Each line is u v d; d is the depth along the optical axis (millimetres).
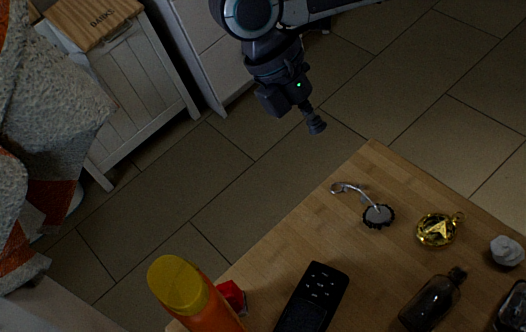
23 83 288
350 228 737
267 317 697
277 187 1773
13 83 278
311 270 695
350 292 687
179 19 1612
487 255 668
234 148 1912
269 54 590
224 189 1825
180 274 518
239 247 1685
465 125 1720
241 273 741
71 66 319
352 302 679
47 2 1766
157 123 1922
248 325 697
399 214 730
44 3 1762
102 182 1900
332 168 1759
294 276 719
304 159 1808
